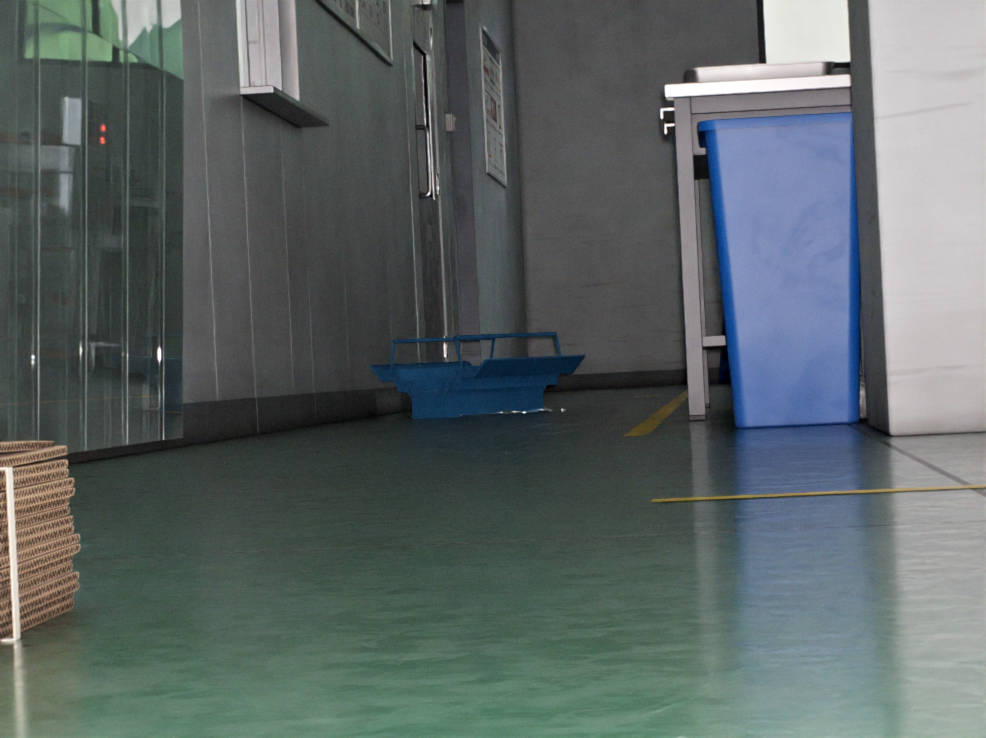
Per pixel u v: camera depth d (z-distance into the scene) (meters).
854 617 1.340
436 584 1.682
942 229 4.221
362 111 9.404
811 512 2.266
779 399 5.122
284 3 7.992
